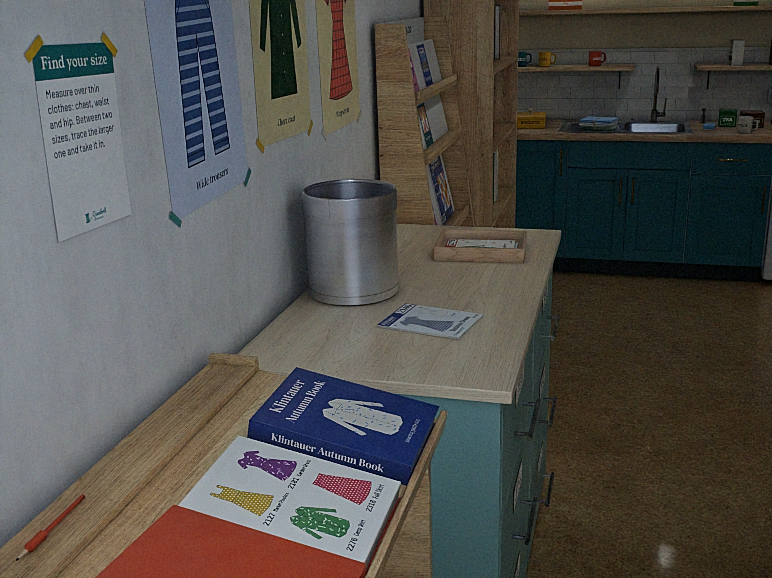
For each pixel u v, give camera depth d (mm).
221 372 1784
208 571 1158
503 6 4190
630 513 3014
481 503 1857
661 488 3157
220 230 1890
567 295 5162
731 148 5020
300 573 1195
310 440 1542
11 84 1222
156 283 1641
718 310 4848
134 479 1395
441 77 3539
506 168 4448
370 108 2932
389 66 2896
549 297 2836
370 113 2935
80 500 1333
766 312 4795
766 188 5041
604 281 5385
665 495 3113
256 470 1428
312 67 2376
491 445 1804
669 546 2829
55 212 1332
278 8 2119
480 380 1795
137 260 1571
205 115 1786
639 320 4742
